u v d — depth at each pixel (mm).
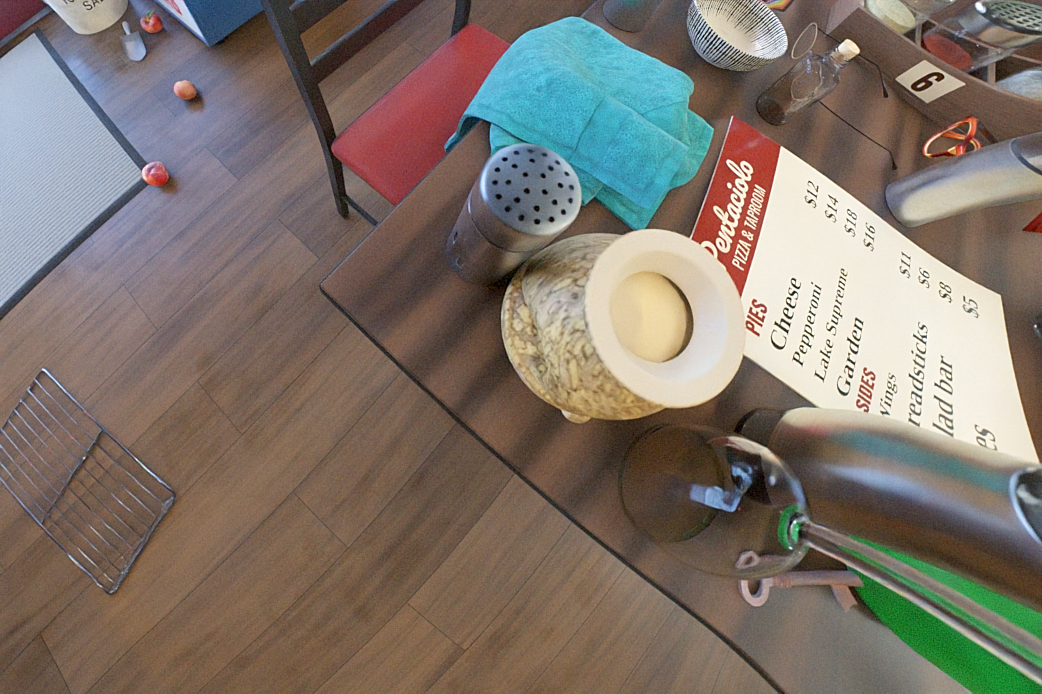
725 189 303
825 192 301
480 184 178
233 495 818
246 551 769
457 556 765
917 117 341
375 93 1270
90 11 1337
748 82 354
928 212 262
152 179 1091
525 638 682
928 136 330
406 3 600
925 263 269
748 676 615
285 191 1131
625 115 259
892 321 250
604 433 236
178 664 652
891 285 263
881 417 150
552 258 215
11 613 672
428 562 761
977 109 306
